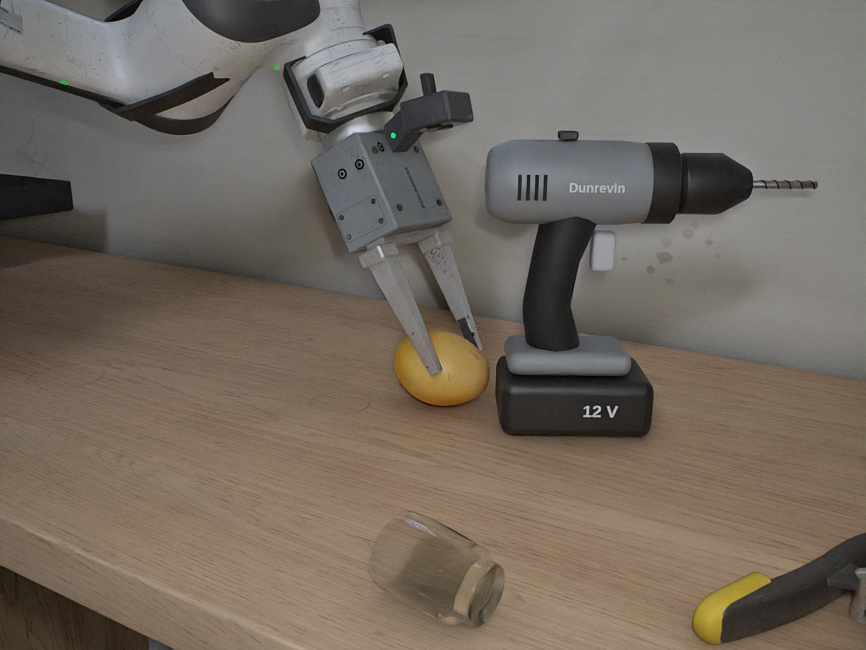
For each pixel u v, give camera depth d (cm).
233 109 109.0
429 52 92.4
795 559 47.6
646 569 46.6
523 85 87.7
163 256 122.9
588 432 62.9
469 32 89.4
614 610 42.9
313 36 64.4
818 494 55.1
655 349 84.2
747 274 80.8
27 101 130.1
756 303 81.0
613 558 47.6
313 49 64.5
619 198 58.5
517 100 88.5
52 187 111.6
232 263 116.0
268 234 111.2
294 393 71.7
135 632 137.5
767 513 52.7
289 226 109.0
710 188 58.9
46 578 50.5
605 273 88.2
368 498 54.1
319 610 42.7
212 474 57.1
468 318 71.1
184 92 63.6
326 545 48.6
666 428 65.3
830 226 76.0
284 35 61.8
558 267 61.1
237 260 115.3
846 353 77.9
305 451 60.7
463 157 93.4
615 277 87.7
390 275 63.7
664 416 67.6
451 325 91.6
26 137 132.4
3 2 58.5
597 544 49.0
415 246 99.7
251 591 44.3
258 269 113.7
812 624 42.0
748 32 75.5
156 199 120.6
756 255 79.9
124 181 123.2
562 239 60.4
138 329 89.2
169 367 77.8
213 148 112.5
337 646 40.1
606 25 81.8
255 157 109.1
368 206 64.1
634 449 61.5
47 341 85.0
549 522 51.4
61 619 124.1
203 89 63.7
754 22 75.0
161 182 119.2
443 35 91.0
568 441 62.8
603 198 58.5
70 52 62.0
